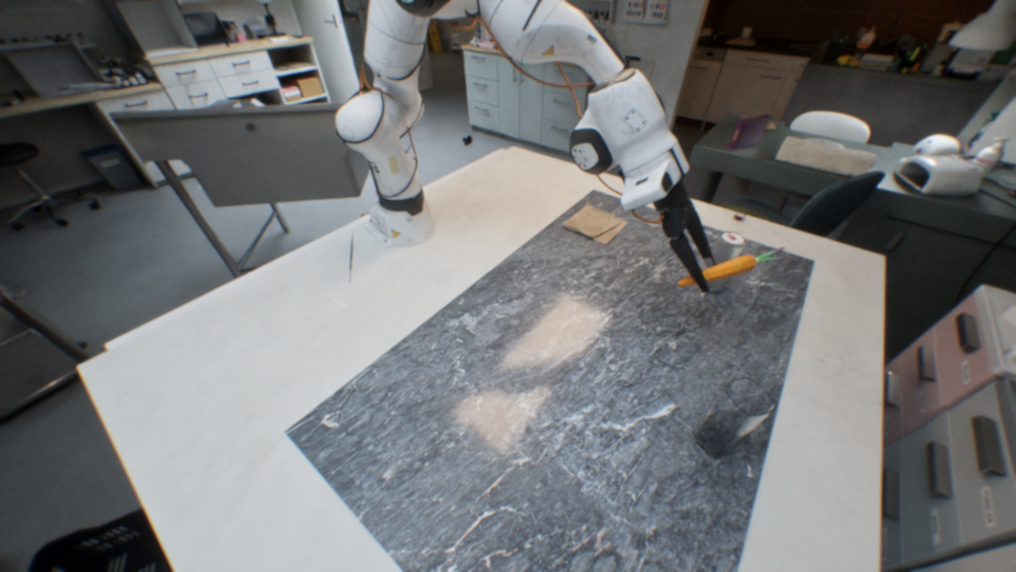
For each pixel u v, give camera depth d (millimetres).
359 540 511
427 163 3602
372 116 768
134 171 3484
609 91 510
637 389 686
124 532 1194
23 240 2633
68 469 1449
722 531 516
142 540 1255
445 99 5234
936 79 2166
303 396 680
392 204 954
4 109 2464
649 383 695
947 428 889
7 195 2969
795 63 3440
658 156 528
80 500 1366
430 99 5236
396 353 749
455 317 824
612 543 505
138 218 2852
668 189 519
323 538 513
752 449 601
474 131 4264
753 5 3833
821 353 750
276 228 2741
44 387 1629
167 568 1201
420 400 670
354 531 519
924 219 1474
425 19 686
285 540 511
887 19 3336
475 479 568
